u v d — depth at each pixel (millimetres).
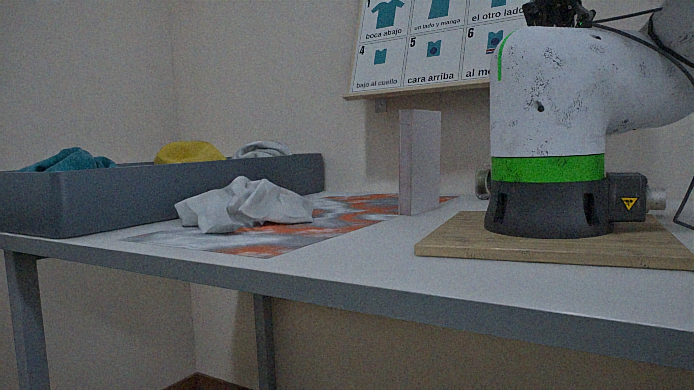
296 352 1540
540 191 578
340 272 519
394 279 484
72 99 1418
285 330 1555
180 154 1091
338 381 1461
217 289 1707
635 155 986
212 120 1628
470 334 1219
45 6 1352
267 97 1489
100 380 1506
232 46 1544
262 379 1539
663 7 606
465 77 1040
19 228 858
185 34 1653
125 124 1559
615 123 613
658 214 787
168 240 741
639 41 585
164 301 1694
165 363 1702
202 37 1611
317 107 1393
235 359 1697
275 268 547
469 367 1230
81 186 813
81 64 1438
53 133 1376
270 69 1471
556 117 563
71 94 1416
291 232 763
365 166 1329
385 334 1354
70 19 1409
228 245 684
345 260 570
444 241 583
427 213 904
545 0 855
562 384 1112
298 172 1293
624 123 618
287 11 1413
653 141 967
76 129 1430
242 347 1671
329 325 1456
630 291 417
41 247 806
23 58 1309
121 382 1565
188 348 1783
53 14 1370
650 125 657
